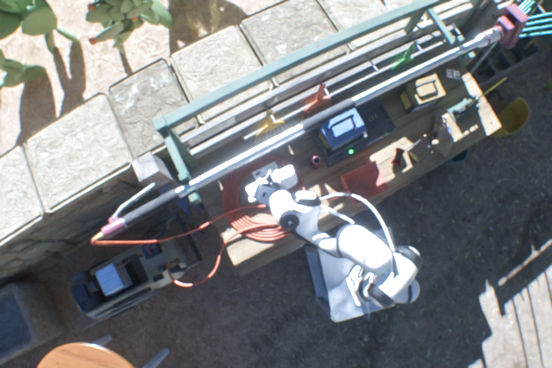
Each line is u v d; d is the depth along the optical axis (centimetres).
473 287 256.5
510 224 263.2
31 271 238.8
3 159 162.2
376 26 124.9
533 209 264.9
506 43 128.9
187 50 169.6
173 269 209.2
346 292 182.3
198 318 253.5
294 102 164.3
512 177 268.6
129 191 197.0
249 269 174.2
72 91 276.9
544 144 273.0
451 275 257.9
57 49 281.1
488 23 241.2
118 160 162.0
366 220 263.7
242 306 255.0
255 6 287.3
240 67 168.3
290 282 257.4
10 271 211.7
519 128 253.5
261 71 121.3
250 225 177.1
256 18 172.1
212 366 248.7
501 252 259.8
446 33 125.3
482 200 265.8
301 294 256.2
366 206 178.5
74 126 164.3
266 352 250.5
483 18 179.2
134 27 223.6
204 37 171.4
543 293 255.2
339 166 181.2
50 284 255.6
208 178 114.4
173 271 209.1
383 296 113.8
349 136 166.3
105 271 186.9
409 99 175.6
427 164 181.5
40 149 162.8
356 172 179.0
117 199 202.8
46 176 161.0
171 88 166.9
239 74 167.8
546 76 282.2
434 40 171.7
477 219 263.7
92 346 178.5
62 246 224.3
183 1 286.8
